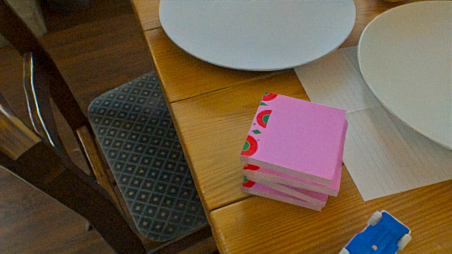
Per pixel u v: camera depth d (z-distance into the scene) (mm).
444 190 357
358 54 443
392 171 371
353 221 338
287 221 339
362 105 427
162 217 636
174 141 728
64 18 1826
